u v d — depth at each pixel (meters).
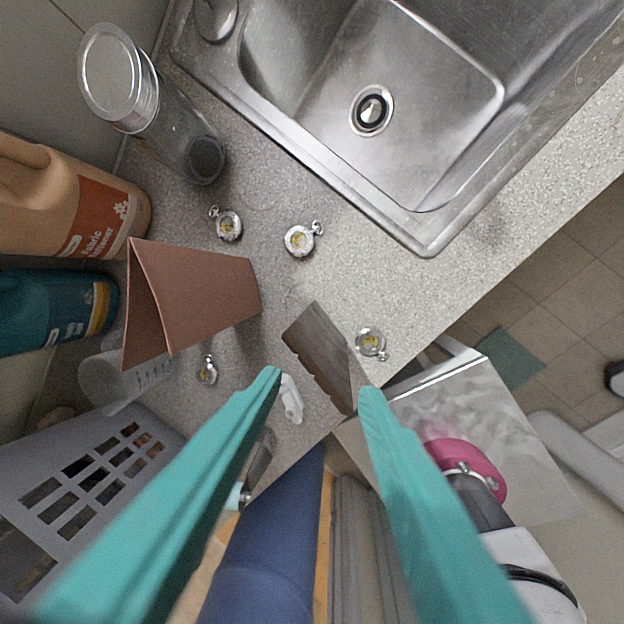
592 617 0.780
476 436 0.411
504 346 1.079
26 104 0.230
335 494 1.422
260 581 0.722
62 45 0.224
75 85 0.249
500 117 0.316
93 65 0.171
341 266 0.295
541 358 1.064
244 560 0.774
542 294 1.001
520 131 0.223
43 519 0.496
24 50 0.209
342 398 0.150
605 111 0.209
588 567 0.851
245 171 0.292
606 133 0.212
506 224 0.246
